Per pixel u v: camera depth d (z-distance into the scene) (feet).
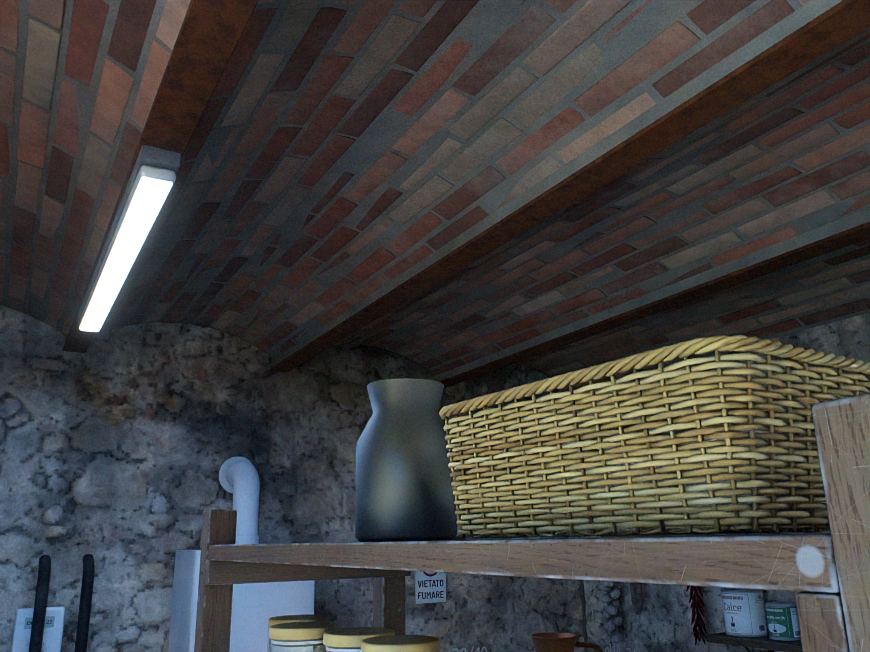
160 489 9.523
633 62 4.377
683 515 1.687
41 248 7.134
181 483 9.663
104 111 4.750
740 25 3.940
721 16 3.948
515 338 10.005
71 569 8.813
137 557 9.200
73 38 4.218
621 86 4.549
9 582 8.489
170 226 6.595
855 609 1.061
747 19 3.900
